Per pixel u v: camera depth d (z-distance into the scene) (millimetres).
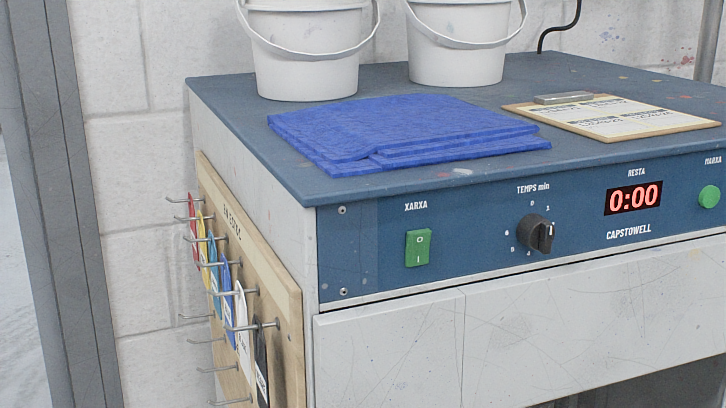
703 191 803
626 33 1488
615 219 771
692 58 1573
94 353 1264
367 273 677
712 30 1369
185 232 1270
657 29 1515
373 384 693
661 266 790
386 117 812
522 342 748
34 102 1101
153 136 1196
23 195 1363
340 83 982
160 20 1143
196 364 1359
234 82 1116
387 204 661
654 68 1549
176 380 1354
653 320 812
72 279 1209
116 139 1176
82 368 1265
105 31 1119
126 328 1285
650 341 821
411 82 1100
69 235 1184
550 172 706
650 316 808
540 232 708
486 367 740
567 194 736
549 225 698
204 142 1090
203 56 1186
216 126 976
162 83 1175
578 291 755
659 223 798
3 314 2626
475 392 746
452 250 704
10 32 1182
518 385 766
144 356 1315
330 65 962
